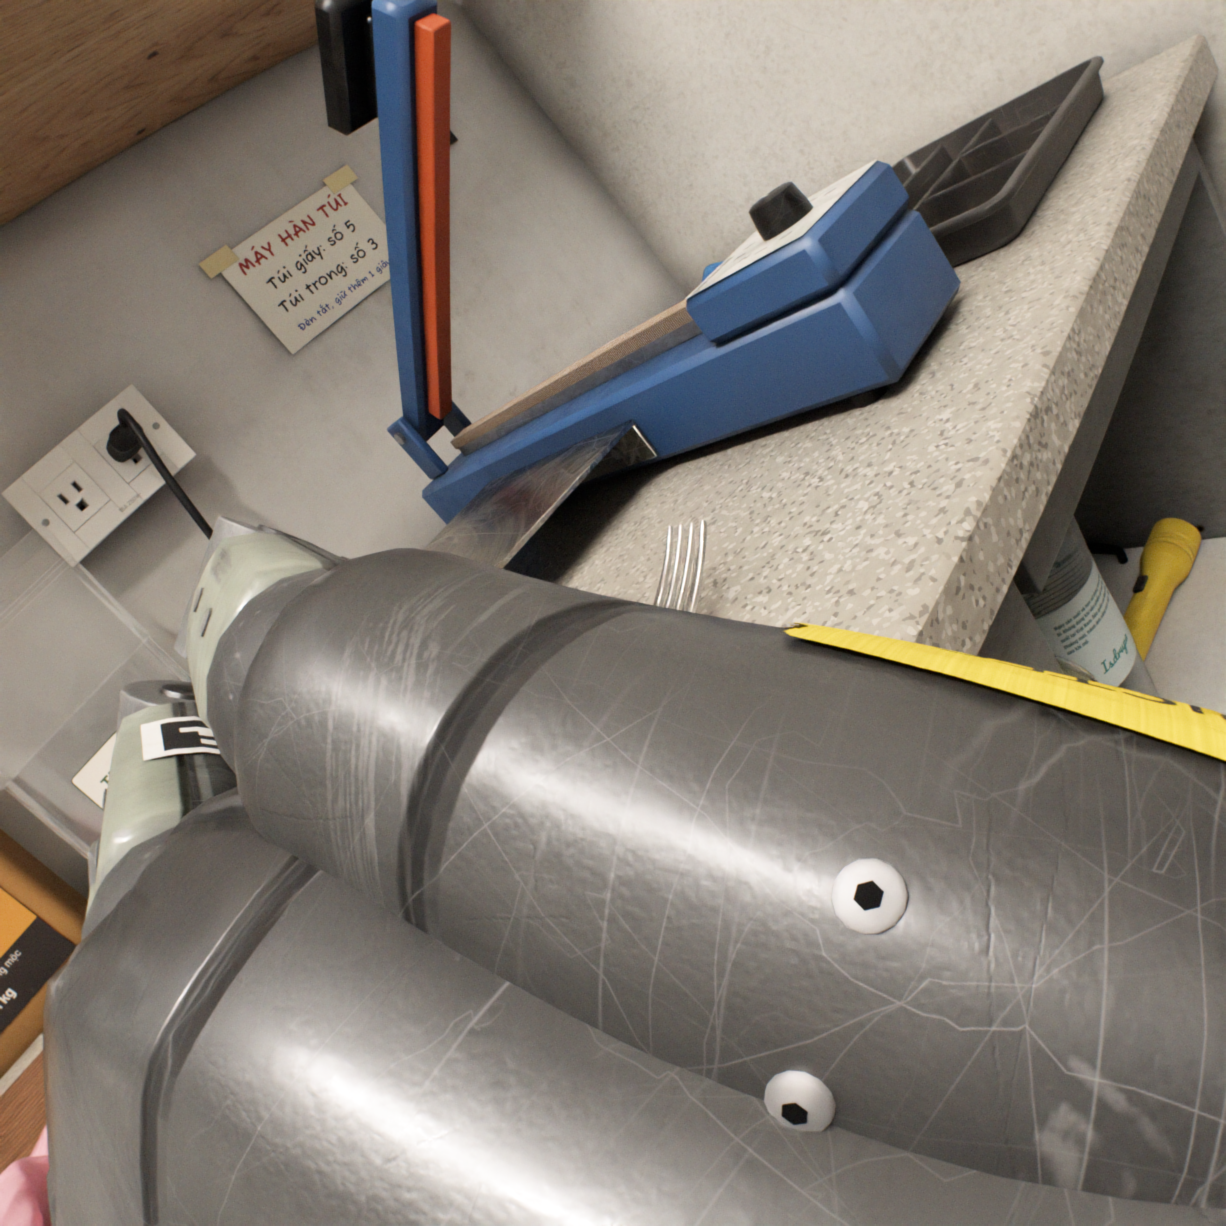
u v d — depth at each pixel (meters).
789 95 0.660
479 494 0.552
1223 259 0.517
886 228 0.321
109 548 0.573
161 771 0.062
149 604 0.588
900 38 0.572
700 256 0.852
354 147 0.699
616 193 0.850
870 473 0.288
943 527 0.232
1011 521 0.240
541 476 0.463
